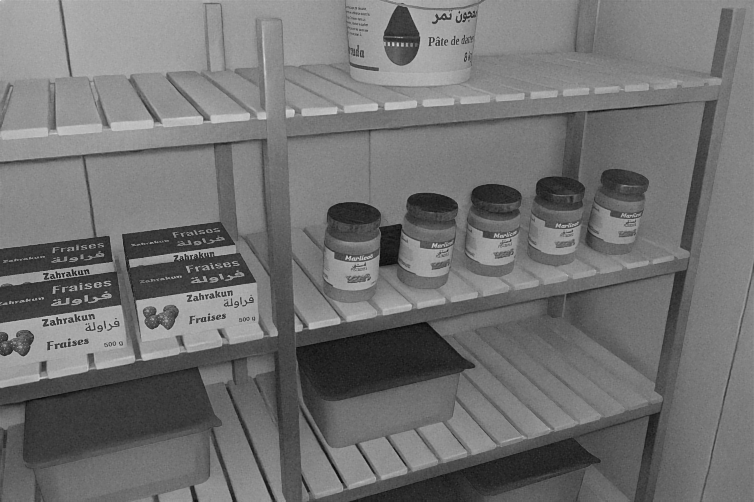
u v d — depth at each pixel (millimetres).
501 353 1725
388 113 1060
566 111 1184
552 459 1674
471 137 1641
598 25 1669
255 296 1115
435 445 1390
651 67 1415
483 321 1850
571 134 1709
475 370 1645
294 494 1242
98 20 1258
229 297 1100
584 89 1182
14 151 881
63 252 1215
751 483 1446
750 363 1407
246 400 1528
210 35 1303
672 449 1643
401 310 1194
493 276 1303
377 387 1340
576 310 1904
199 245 1248
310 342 1147
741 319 1415
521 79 1271
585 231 1524
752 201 1350
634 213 1363
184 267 1159
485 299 1258
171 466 1241
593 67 1409
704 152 1351
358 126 1048
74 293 1067
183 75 1282
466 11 1156
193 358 1076
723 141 1391
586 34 1618
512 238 1275
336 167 1536
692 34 1423
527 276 1305
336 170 1539
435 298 1218
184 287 1088
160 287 1088
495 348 1748
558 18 1621
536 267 1343
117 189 1373
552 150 1744
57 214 1346
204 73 1318
